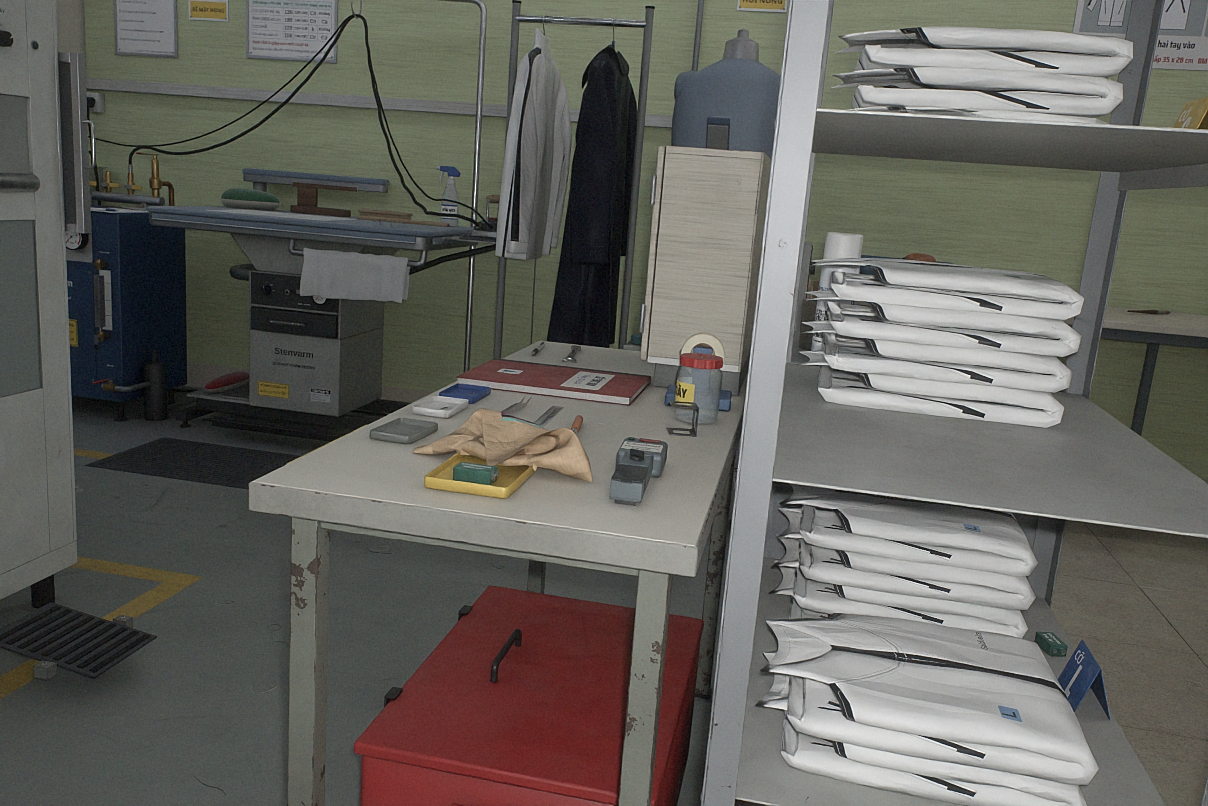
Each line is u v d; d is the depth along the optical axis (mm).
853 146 1372
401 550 2983
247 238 3975
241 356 4820
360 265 3767
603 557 1023
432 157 4428
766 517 979
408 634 2443
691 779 1929
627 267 3458
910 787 1070
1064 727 1059
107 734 1932
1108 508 960
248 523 3109
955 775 1058
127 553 2806
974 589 1371
